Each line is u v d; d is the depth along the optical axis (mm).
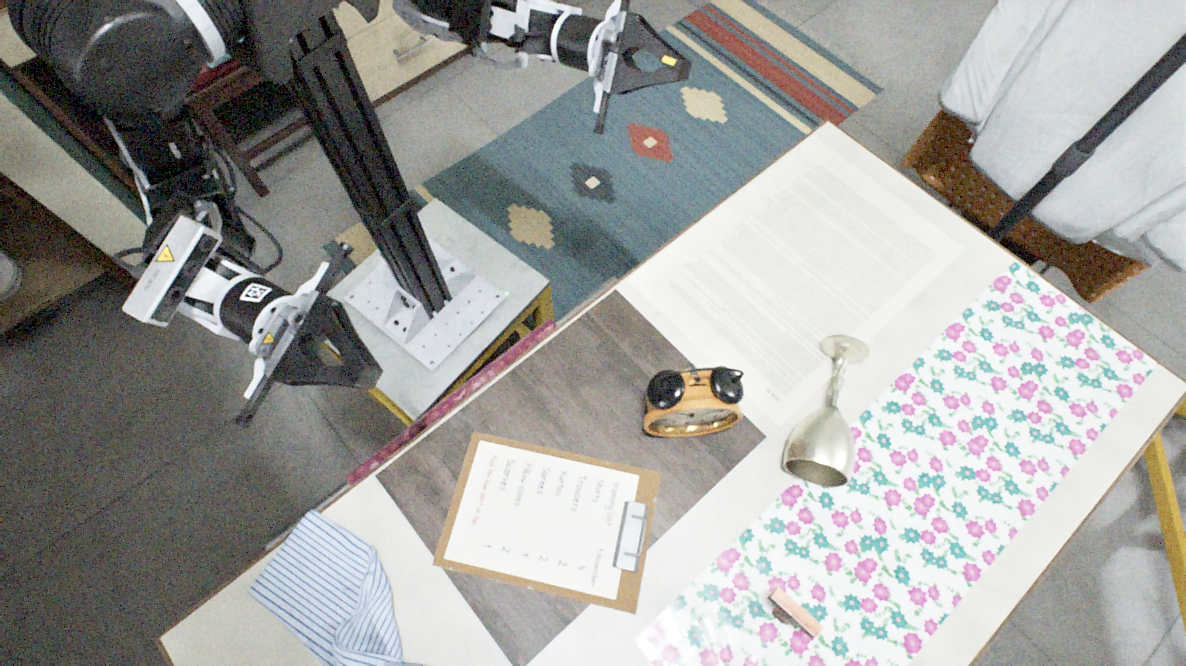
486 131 2024
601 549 768
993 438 832
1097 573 1455
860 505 795
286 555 767
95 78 500
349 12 1721
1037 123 1009
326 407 1628
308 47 654
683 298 922
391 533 782
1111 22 856
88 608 1426
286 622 737
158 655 1385
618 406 850
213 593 753
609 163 1962
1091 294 1269
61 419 1615
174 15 520
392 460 821
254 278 563
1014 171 1083
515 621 738
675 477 810
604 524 780
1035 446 827
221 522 1505
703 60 2152
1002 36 966
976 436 833
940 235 968
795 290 927
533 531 777
